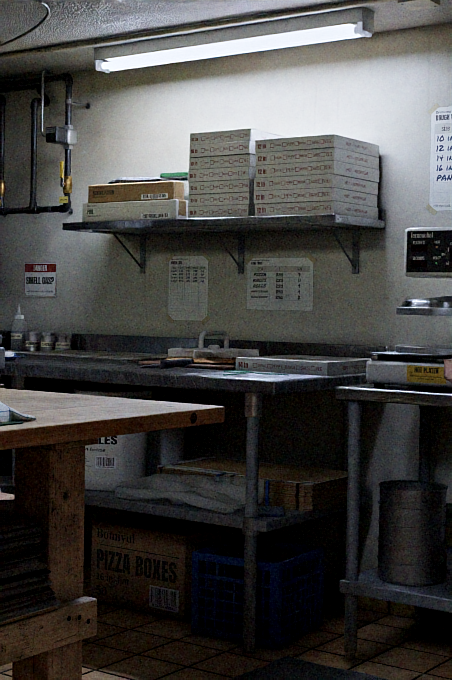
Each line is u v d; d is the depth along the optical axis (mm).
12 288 5330
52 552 2662
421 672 3576
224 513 3812
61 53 4696
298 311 4443
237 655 3712
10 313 5340
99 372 4006
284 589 3807
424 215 4133
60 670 2697
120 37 4346
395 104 4192
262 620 3794
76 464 2717
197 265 4716
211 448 4691
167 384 3835
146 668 3564
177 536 4113
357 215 4089
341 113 4321
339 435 4348
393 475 4220
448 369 1745
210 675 3508
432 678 3517
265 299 4528
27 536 2584
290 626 3846
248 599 3729
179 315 4773
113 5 3915
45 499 2659
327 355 4324
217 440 4673
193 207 4305
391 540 3642
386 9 3902
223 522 3780
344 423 4221
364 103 4265
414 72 4147
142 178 4662
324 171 3969
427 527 3614
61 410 2713
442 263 3583
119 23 4168
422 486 3803
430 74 4111
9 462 4518
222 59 4630
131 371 3929
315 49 4382
